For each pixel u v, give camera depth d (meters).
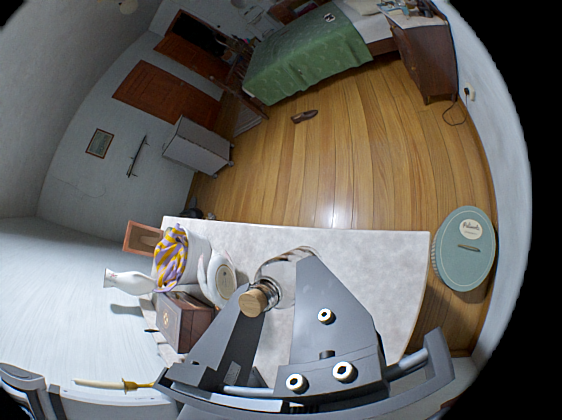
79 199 1.966
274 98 1.716
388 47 0.643
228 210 2.127
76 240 1.462
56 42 0.480
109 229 2.256
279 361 0.226
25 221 1.039
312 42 0.944
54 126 1.351
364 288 0.182
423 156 0.668
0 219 0.614
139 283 0.694
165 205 2.845
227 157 2.304
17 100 0.455
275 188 1.638
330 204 1.164
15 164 0.772
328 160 1.264
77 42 0.768
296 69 1.266
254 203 1.805
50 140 1.394
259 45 1.742
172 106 2.890
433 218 0.577
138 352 0.407
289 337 0.235
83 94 1.739
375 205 0.901
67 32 0.508
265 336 0.269
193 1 1.719
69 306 0.447
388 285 0.157
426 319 0.428
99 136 2.117
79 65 1.132
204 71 3.138
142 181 2.604
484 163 0.257
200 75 3.239
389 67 0.857
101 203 2.189
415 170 0.711
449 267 0.361
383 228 0.825
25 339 0.137
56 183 1.716
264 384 0.217
